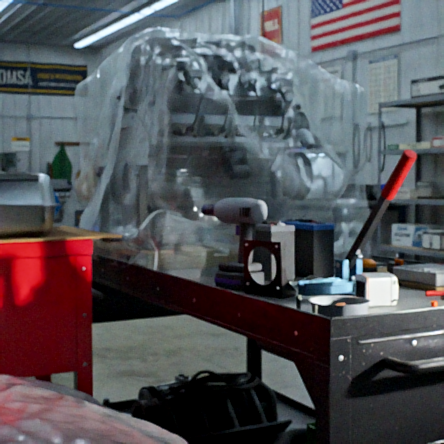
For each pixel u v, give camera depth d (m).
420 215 7.353
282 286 1.870
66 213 15.308
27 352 2.289
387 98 7.727
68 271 2.333
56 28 13.216
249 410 2.816
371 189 7.545
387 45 7.718
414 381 1.617
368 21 7.950
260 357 3.380
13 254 2.251
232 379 2.877
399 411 1.602
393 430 1.598
